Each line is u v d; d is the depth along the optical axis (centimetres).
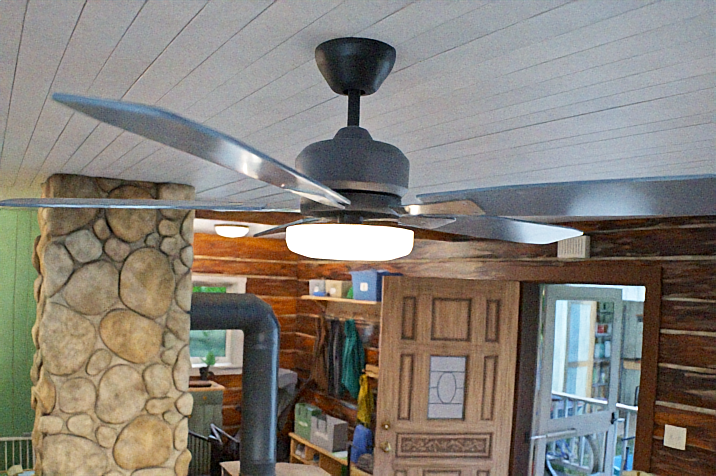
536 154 175.6
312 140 176.3
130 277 270.8
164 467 280.7
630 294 766.5
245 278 630.6
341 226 92.5
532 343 399.1
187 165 227.9
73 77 121.3
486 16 84.2
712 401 274.5
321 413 563.7
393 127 155.8
